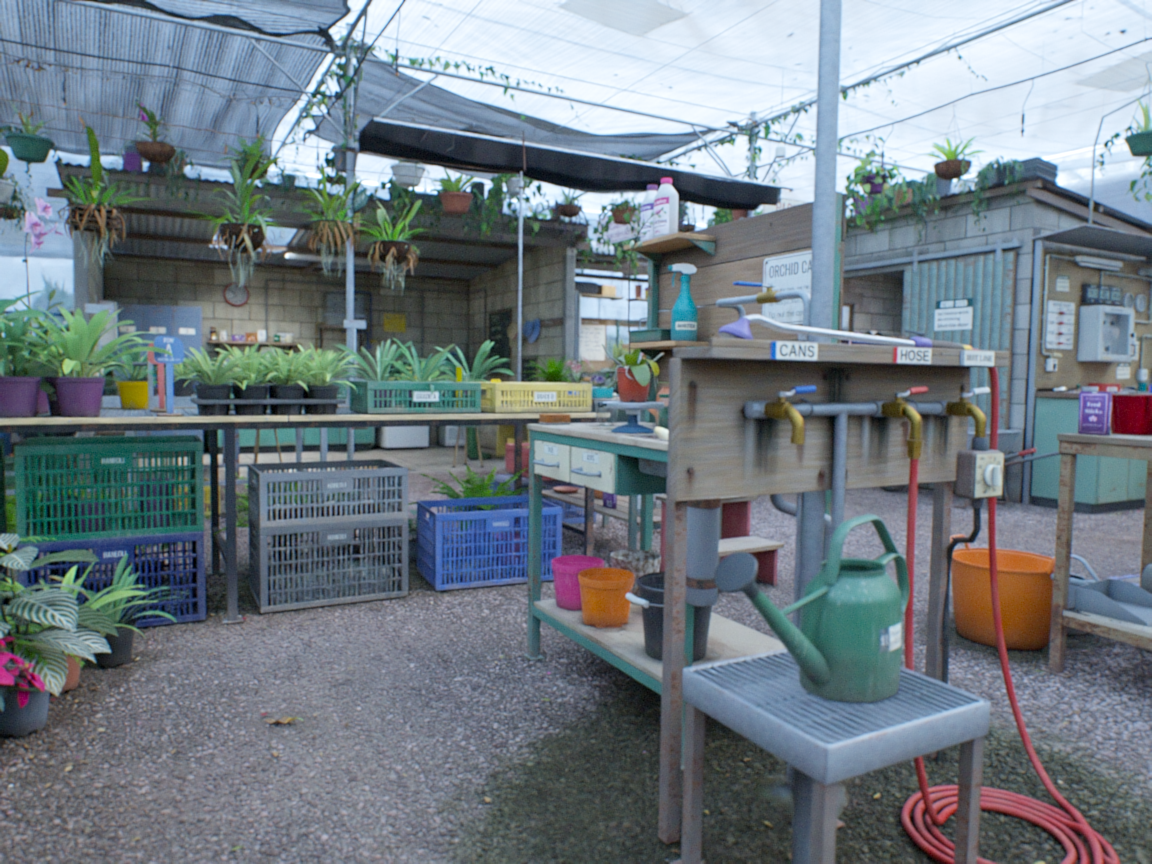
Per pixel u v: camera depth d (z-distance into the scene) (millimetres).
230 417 2983
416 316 10702
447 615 3194
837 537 1415
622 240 10497
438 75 6073
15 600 2062
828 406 1700
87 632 2226
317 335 10112
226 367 3029
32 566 2148
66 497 2821
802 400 1703
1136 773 1964
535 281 9168
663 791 1647
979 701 1406
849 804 1814
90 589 3124
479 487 4107
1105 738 2157
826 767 1217
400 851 1610
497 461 8973
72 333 2838
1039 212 6292
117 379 5032
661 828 1656
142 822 1695
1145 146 5208
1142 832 1708
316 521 3237
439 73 6073
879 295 9880
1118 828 1713
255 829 1675
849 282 9623
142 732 2118
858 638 1374
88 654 2072
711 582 1860
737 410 1621
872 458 1816
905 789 1883
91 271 6978
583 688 2474
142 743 2052
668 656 1623
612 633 2373
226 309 9591
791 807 1780
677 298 2594
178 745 2050
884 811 1784
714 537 1860
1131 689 2512
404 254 4123
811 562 1797
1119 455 2445
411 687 2459
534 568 2696
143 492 3035
